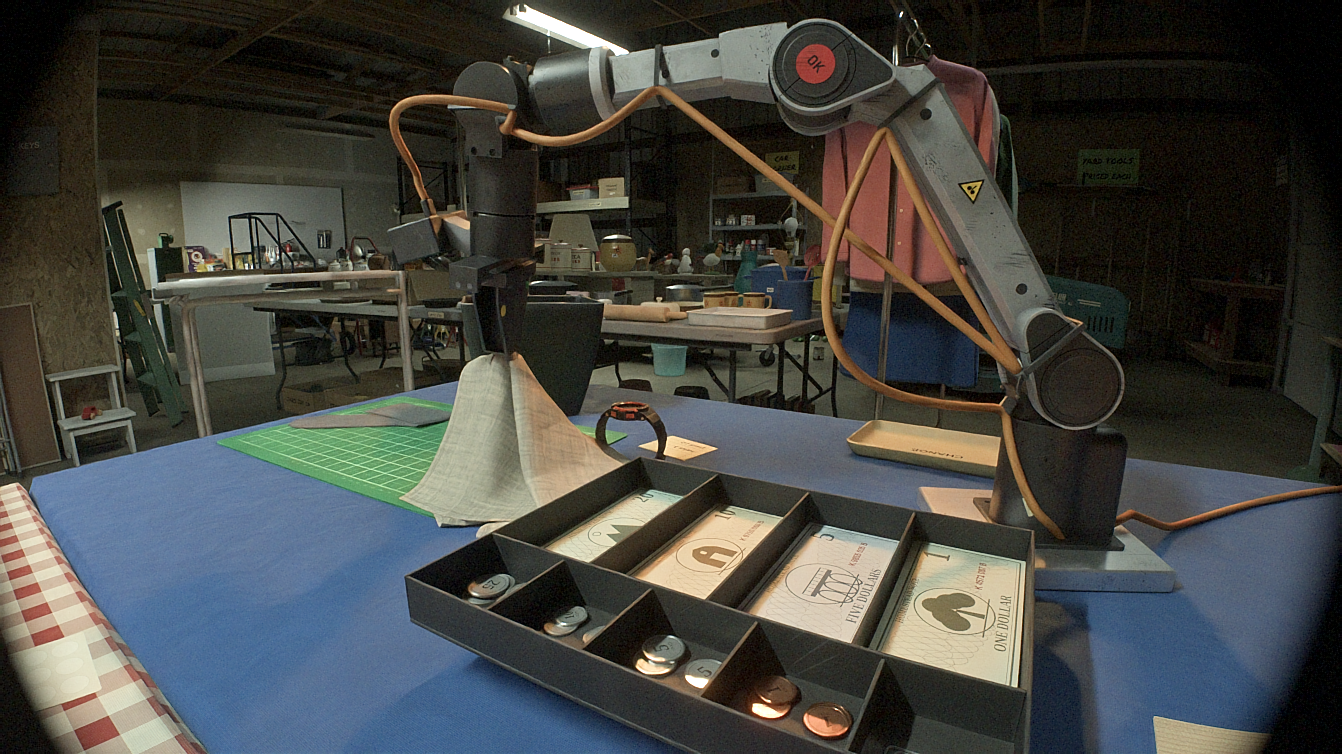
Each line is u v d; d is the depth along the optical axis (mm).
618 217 9470
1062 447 419
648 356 5582
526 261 573
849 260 1888
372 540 487
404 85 7786
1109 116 5862
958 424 3513
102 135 6557
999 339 397
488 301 555
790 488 438
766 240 7909
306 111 8927
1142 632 345
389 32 5610
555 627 312
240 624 363
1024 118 6218
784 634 272
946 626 299
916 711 246
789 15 7473
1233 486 567
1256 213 5172
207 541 474
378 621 375
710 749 227
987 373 4098
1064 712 286
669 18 5597
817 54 392
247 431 795
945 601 321
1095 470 422
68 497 548
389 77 9001
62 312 2865
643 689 239
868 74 389
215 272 4755
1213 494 550
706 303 2272
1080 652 332
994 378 3936
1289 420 3460
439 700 307
